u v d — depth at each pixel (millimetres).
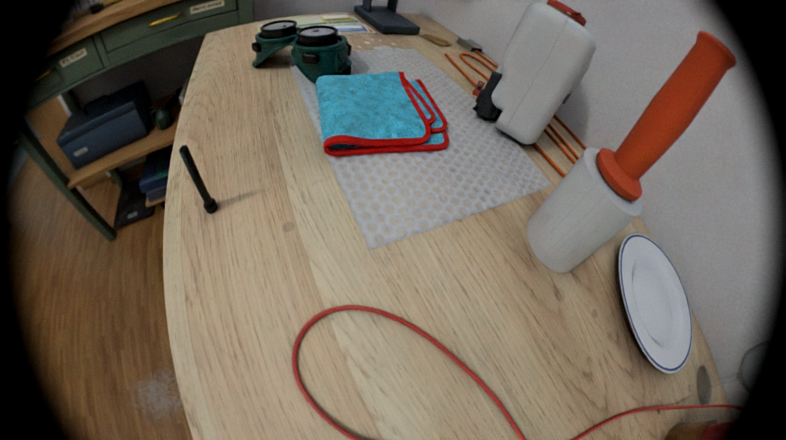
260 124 283
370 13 522
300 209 232
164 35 462
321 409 153
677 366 179
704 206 225
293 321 182
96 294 715
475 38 548
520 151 335
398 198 256
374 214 242
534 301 221
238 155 254
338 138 253
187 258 187
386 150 278
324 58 312
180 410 621
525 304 219
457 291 216
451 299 212
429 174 279
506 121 310
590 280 244
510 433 157
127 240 887
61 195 876
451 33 581
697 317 247
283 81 339
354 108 285
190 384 138
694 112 97
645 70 251
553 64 237
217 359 154
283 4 864
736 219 179
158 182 865
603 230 182
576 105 395
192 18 475
